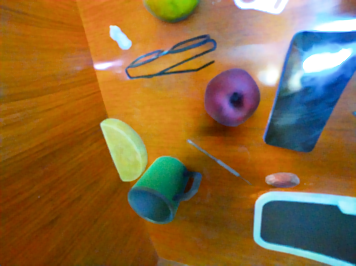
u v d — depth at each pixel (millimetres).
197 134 278
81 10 250
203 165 300
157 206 294
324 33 164
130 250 386
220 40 208
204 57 224
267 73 206
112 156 327
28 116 192
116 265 339
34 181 199
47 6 211
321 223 272
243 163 272
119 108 308
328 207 255
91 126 288
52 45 217
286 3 170
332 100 186
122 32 245
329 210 252
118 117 318
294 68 186
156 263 514
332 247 281
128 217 384
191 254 451
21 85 186
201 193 331
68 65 241
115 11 234
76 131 258
